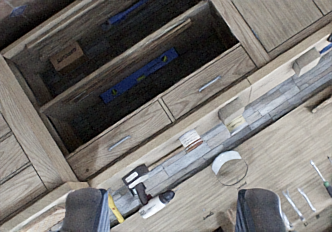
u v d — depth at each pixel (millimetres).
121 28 3245
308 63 2606
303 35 2576
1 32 2852
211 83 2591
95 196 194
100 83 2834
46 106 2727
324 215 2996
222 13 2616
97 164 2602
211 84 2590
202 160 3126
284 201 3023
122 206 3142
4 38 2930
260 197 195
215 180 3069
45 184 2296
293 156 3043
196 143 2671
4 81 2379
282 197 3027
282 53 2576
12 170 2317
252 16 2605
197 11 2745
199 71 2603
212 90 2587
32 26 2996
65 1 2961
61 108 2868
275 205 193
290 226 2971
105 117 3200
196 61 3183
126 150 2596
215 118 2838
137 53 2751
